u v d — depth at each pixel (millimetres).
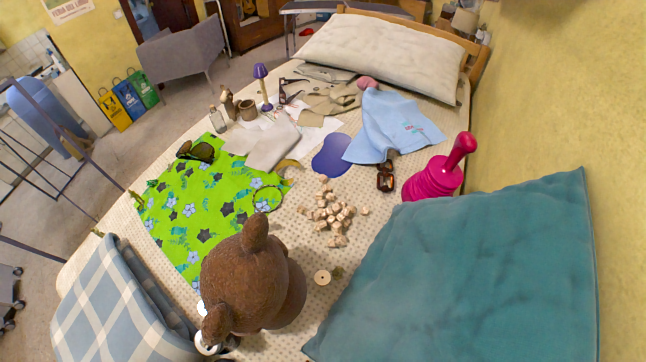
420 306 185
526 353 74
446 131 618
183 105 1756
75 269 299
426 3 2221
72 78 1020
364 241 412
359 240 414
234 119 625
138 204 442
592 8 124
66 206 1009
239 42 2201
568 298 81
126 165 1295
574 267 93
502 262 151
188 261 369
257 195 473
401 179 503
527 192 175
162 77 1514
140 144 1441
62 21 707
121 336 181
